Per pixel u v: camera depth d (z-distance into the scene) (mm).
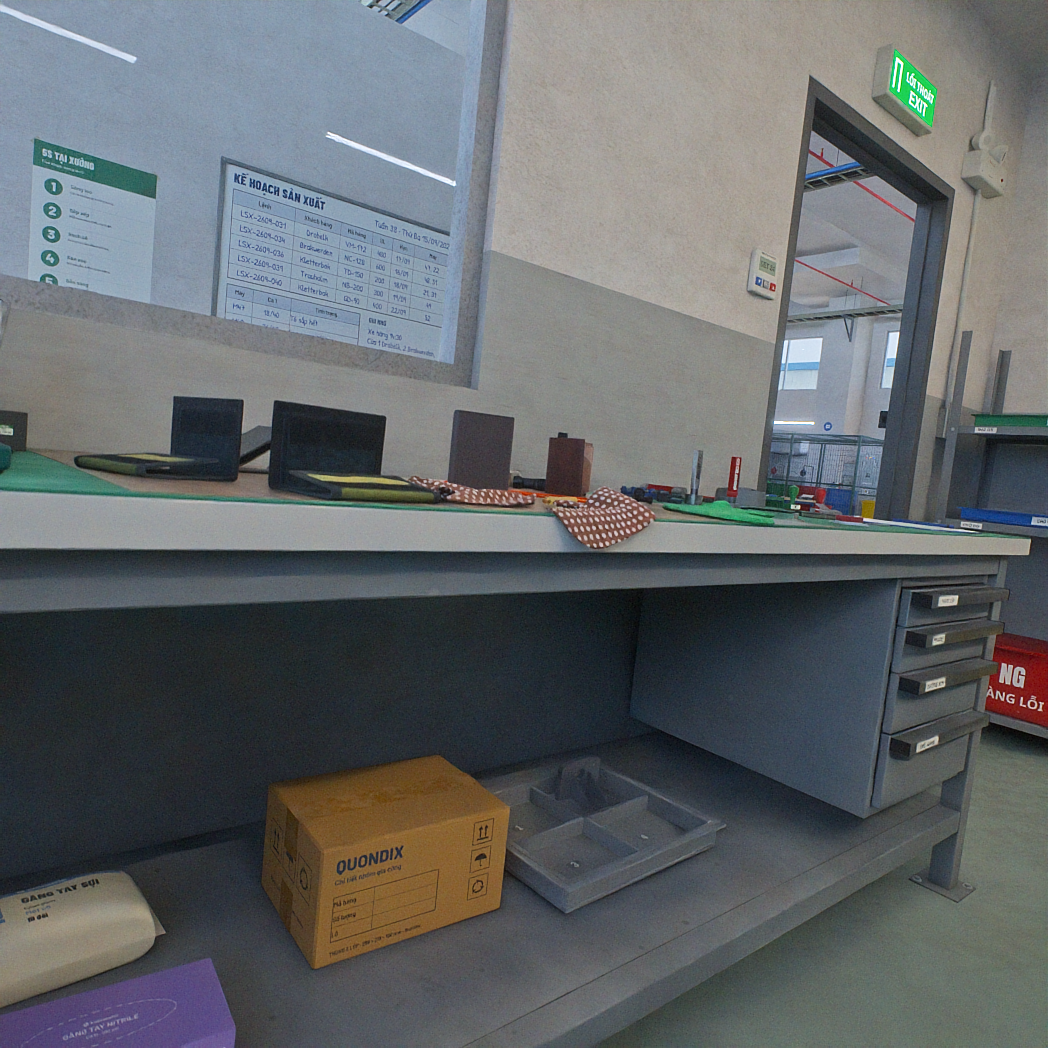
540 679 1845
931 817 1684
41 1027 765
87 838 1237
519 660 1793
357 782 1186
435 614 1621
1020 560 3242
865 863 1439
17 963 875
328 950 999
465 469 947
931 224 2945
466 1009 949
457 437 937
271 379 1332
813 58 2229
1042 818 2235
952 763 1653
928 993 1377
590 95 1709
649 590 1872
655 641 1853
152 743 1283
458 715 1697
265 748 1414
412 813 1102
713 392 2131
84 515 498
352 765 1539
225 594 595
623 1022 1005
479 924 1126
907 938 1545
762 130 2120
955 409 3026
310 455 726
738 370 2192
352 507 623
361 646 1516
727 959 1155
